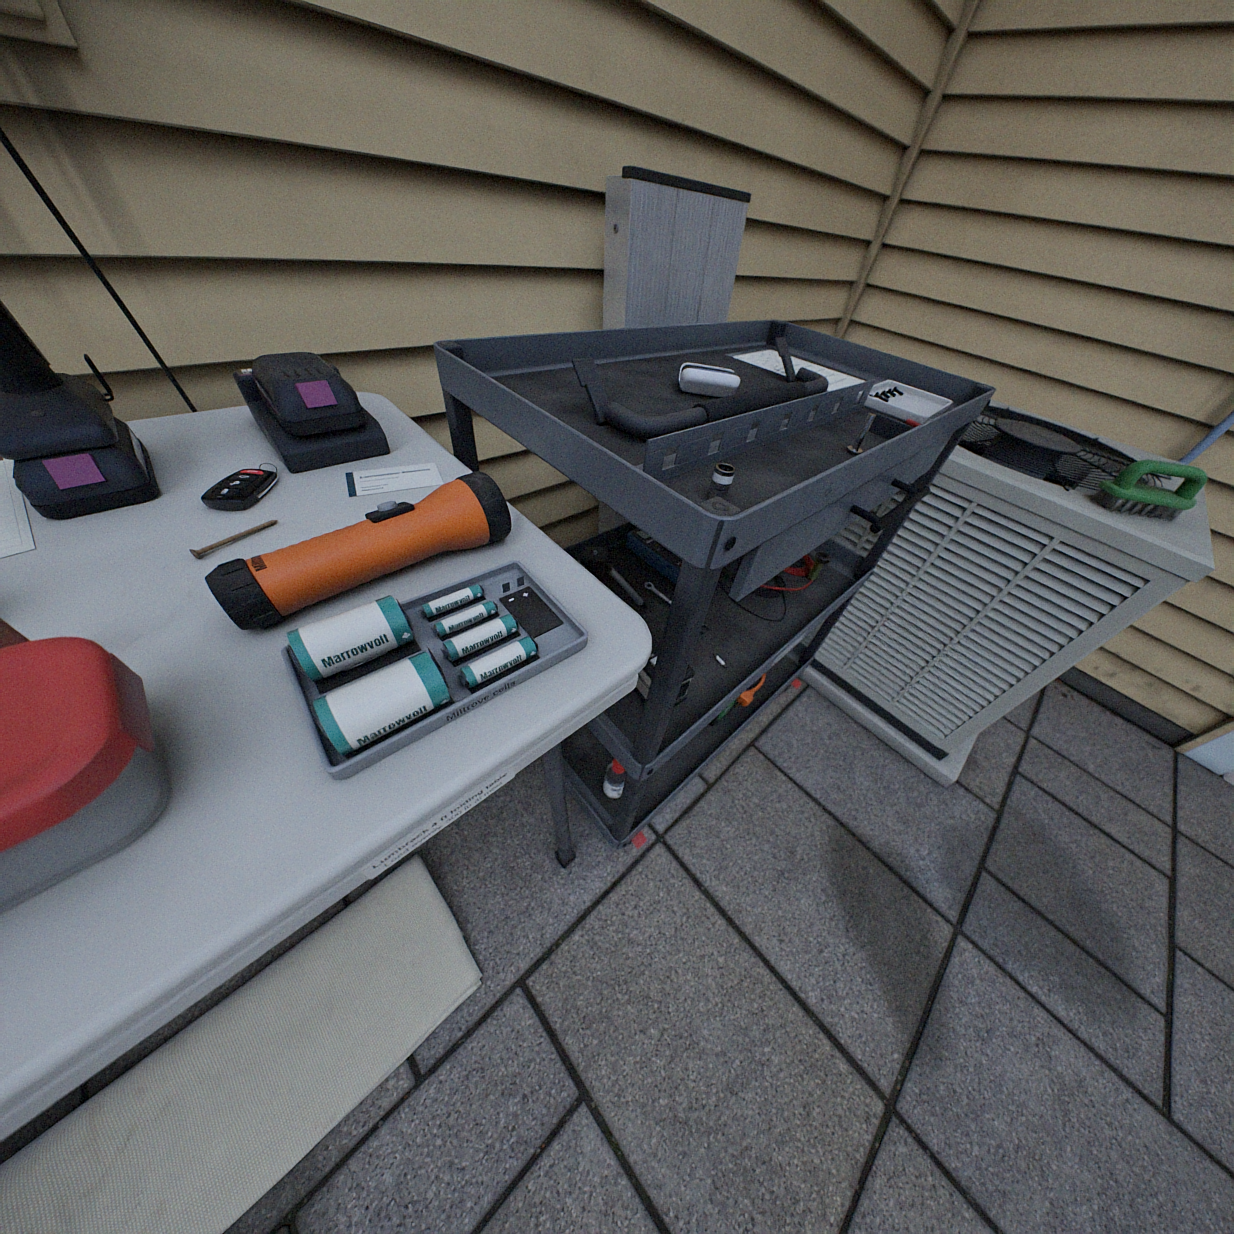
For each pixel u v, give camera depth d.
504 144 0.566
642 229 0.672
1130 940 0.879
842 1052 0.707
